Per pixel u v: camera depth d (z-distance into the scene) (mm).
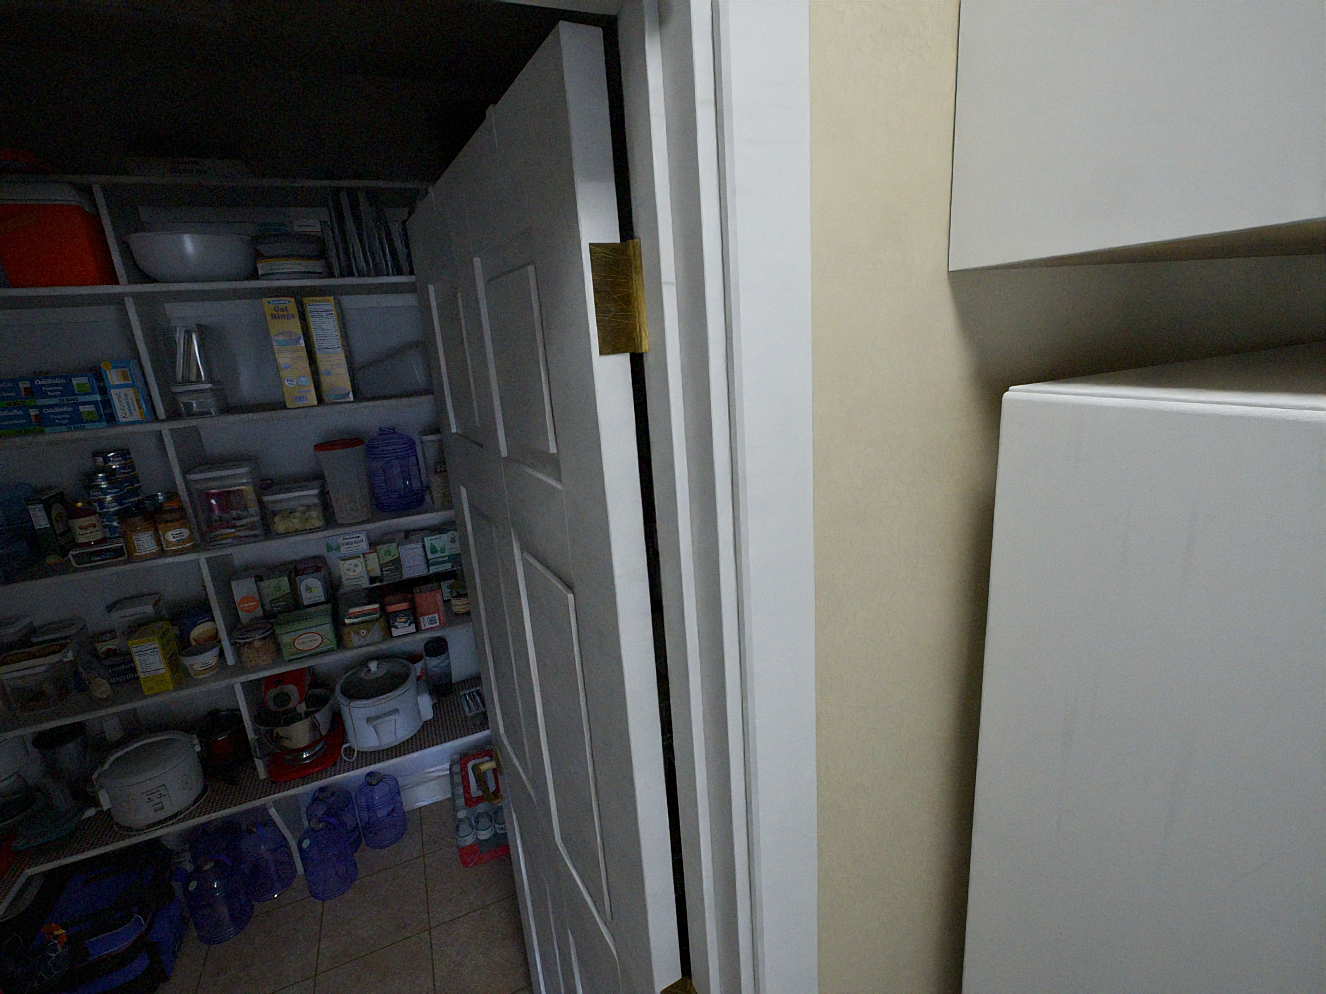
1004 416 466
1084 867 469
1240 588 349
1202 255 532
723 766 518
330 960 1936
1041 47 394
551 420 661
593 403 535
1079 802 463
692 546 500
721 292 415
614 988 860
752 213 395
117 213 1650
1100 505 412
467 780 2385
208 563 1852
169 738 1940
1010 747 512
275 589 1984
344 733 2208
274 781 1989
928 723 594
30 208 1466
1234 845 374
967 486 548
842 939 611
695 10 370
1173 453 368
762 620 467
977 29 431
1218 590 359
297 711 2051
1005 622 496
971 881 579
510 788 1320
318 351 1828
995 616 504
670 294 448
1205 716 377
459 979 1848
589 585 634
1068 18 377
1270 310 678
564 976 1179
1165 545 381
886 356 481
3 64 1661
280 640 1887
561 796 933
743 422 425
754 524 446
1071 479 427
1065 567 442
